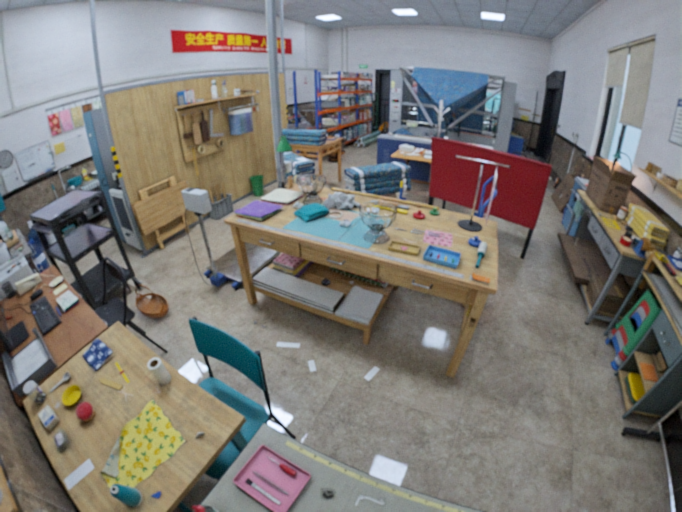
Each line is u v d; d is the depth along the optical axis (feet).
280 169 8.151
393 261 5.040
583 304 7.433
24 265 4.654
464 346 5.267
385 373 6.050
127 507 1.693
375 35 27.881
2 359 2.872
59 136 10.591
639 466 3.093
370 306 6.864
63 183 11.552
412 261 5.033
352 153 22.596
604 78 9.699
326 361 6.360
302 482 2.212
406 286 5.207
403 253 5.253
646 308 4.664
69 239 6.971
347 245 5.496
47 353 3.141
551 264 9.360
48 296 4.305
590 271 7.772
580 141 13.505
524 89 23.965
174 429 2.505
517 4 13.498
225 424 2.632
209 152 11.721
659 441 3.317
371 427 4.987
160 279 8.897
